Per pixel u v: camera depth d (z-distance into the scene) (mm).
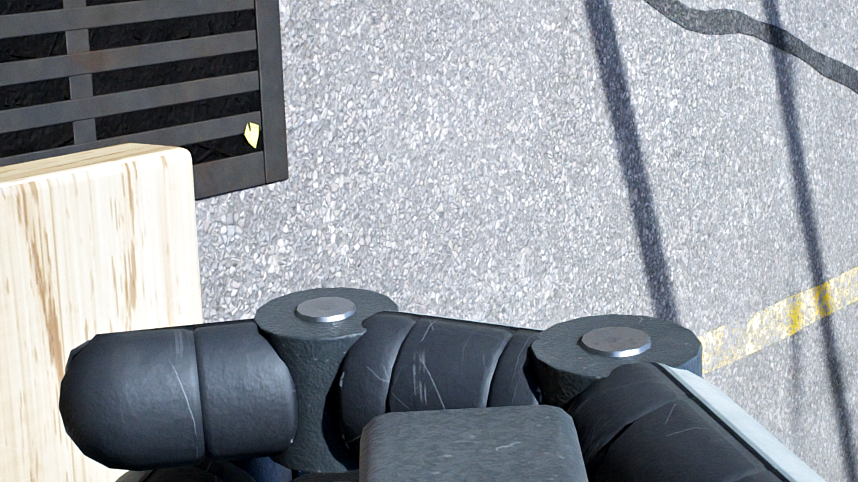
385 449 117
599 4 1948
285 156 1572
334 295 208
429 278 1756
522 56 1844
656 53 2051
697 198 2156
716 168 2186
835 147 2440
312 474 217
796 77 2330
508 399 188
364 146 1660
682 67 2099
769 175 2296
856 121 2484
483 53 1791
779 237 2335
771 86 2278
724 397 179
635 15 2007
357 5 1633
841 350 2517
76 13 1373
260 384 197
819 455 2493
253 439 199
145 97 1437
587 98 1947
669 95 2082
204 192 1498
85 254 393
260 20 1531
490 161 1817
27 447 386
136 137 1433
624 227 2032
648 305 2090
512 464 114
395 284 1715
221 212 1520
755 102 2248
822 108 2398
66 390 199
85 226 393
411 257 1731
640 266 2067
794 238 2369
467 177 1789
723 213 2211
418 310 1747
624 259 2038
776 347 2358
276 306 206
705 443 164
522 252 1877
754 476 157
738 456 161
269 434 199
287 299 208
